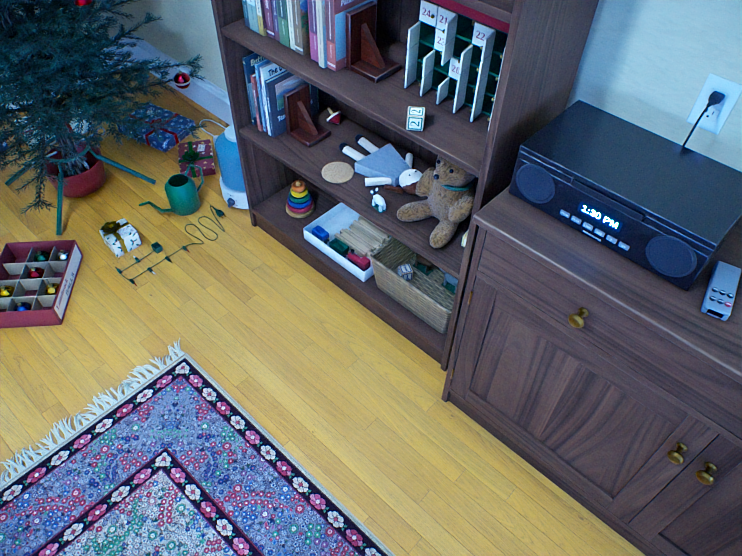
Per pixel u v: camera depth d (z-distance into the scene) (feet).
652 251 3.618
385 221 5.552
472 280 4.544
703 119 4.096
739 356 3.331
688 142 4.274
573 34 4.027
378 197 5.564
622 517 4.905
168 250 7.266
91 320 6.551
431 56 4.690
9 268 6.864
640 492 4.549
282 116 6.294
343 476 5.446
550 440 5.067
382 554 4.994
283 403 5.924
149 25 9.044
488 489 5.391
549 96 4.299
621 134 3.973
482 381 5.306
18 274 6.955
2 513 5.158
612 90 4.457
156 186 8.040
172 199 7.464
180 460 5.500
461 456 5.594
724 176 3.699
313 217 7.229
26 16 6.615
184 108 9.260
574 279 3.727
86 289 6.838
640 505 4.640
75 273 6.929
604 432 4.493
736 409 3.471
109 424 5.724
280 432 5.719
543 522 5.208
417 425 5.794
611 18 4.169
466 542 5.085
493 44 4.293
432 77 4.907
